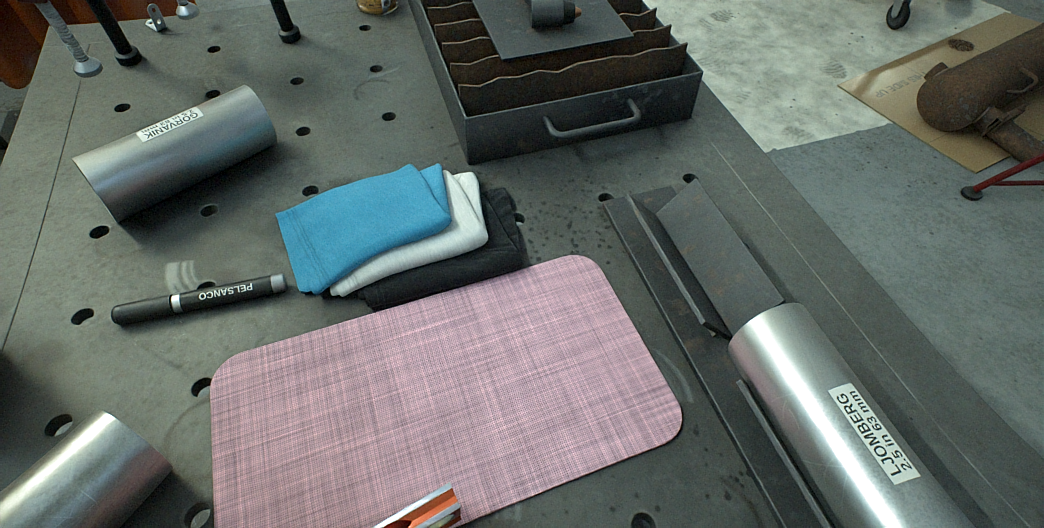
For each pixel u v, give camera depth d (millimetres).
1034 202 1920
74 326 517
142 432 457
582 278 553
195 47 796
